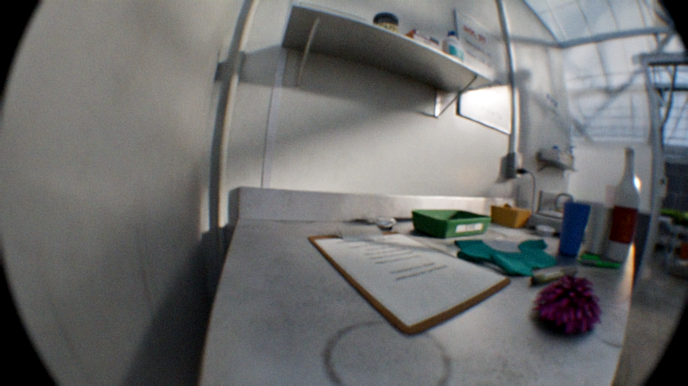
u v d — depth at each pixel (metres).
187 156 0.351
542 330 0.157
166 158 0.256
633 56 0.662
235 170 0.541
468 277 0.305
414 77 0.689
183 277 0.317
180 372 0.203
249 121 0.543
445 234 0.524
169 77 0.220
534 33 1.092
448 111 0.778
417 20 0.703
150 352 0.144
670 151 2.990
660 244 1.940
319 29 0.459
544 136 1.131
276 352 0.147
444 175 0.791
